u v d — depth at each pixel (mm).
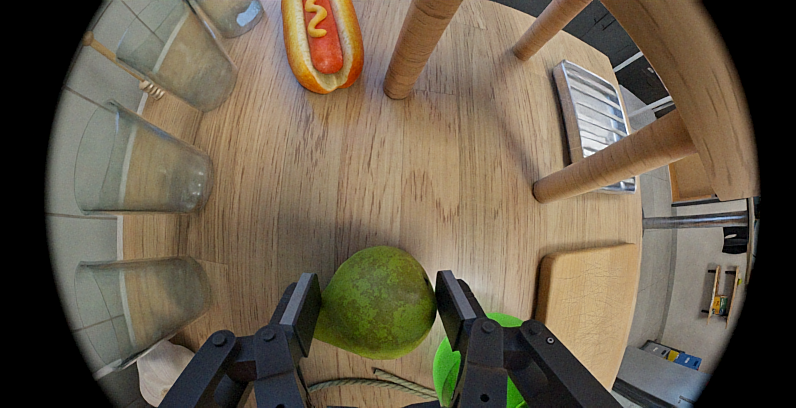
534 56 182
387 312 84
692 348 735
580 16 841
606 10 706
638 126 1201
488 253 151
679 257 1306
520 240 155
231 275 124
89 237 67
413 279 94
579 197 169
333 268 136
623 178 84
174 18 120
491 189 156
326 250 136
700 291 903
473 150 158
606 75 204
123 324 86
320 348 127
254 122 138
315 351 127
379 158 148
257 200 133
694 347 713
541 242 158
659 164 60
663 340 1199
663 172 1520
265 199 134
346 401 124
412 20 83
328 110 147
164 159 123
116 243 99
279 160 138
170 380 69
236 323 120
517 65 176
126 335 85
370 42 157
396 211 145
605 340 142
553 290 138
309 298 87
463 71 165
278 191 136
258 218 132
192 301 116
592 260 146
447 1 68
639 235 181
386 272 92
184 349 97
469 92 163
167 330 106
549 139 170
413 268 100
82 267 54
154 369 63
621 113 174
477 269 148
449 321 87
